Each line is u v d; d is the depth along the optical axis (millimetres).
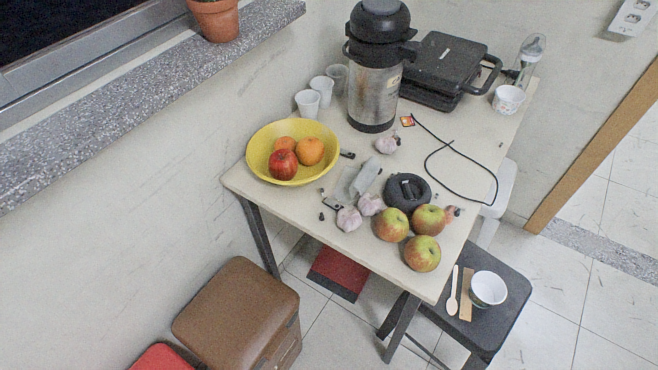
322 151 866
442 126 994
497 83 1121
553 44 1069
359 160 915
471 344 909
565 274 1495
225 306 934
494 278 961
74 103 520
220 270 1015
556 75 1123
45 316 636
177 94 556
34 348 645
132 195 685
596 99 1105
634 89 1021
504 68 1174
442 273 710
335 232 776
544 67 1127
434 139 961
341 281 1486
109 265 711
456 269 1033
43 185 443
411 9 1242
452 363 1282
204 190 862
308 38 960
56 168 448
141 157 666
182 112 703
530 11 1045
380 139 908
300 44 941
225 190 934
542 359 1286
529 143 1337
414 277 706
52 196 555
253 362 855
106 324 773
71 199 584
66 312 671
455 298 981
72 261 635
